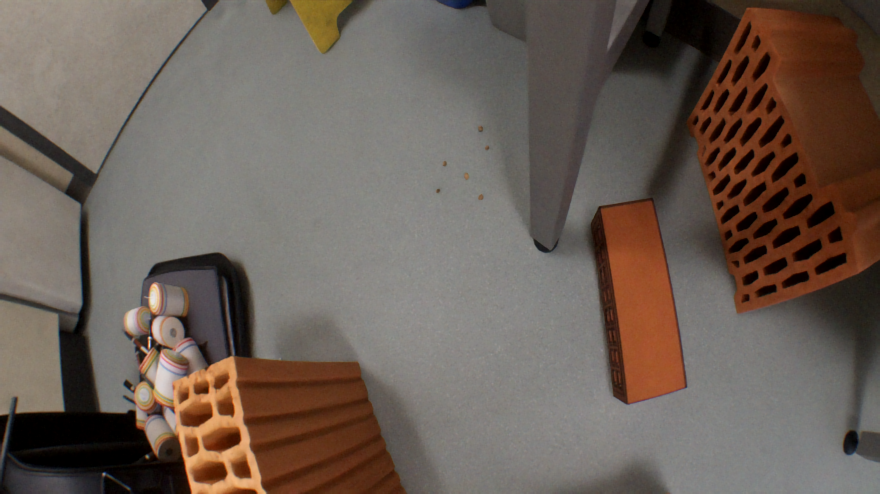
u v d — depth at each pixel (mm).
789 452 247
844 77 270
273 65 701
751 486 243
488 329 405
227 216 525
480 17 667
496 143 528
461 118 557
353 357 400
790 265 260
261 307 440
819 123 250
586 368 368
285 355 404
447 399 369
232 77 716
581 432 332
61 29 413
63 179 530
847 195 189
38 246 319
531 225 384
